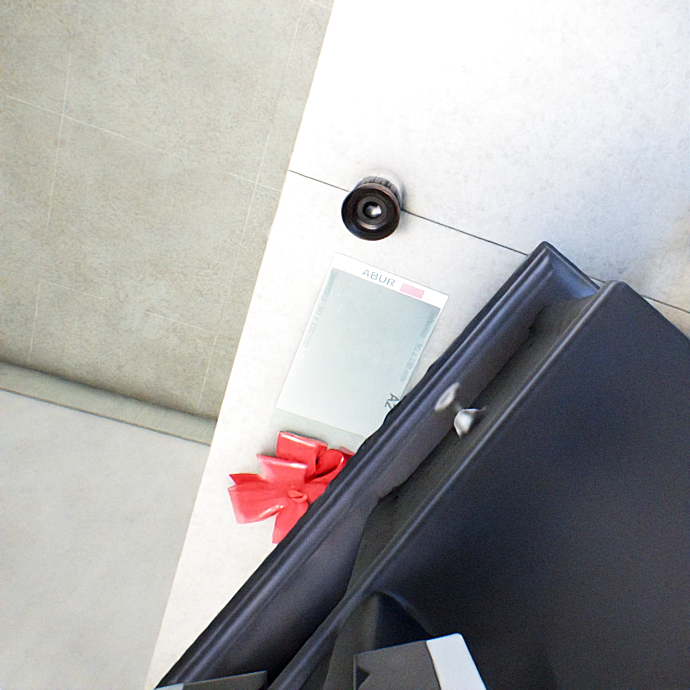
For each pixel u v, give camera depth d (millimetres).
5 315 1464
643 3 405
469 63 415
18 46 1237
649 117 434
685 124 437
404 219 456
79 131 1306
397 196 413
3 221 1375
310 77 1282
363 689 75
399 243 463
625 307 164
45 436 1386
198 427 1560
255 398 511
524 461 156
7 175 1336
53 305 1459
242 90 1286
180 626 611
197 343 1513
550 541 154
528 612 151
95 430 1449
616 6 405
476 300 484
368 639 124
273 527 566
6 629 1044
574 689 150
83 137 1311
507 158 441
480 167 443
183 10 1223
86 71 1260
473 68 416
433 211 454
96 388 1546
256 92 1289
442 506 152
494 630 150
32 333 1485
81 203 1366
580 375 160
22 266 1418
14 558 1144
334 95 420
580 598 153
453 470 158
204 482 543
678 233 469
